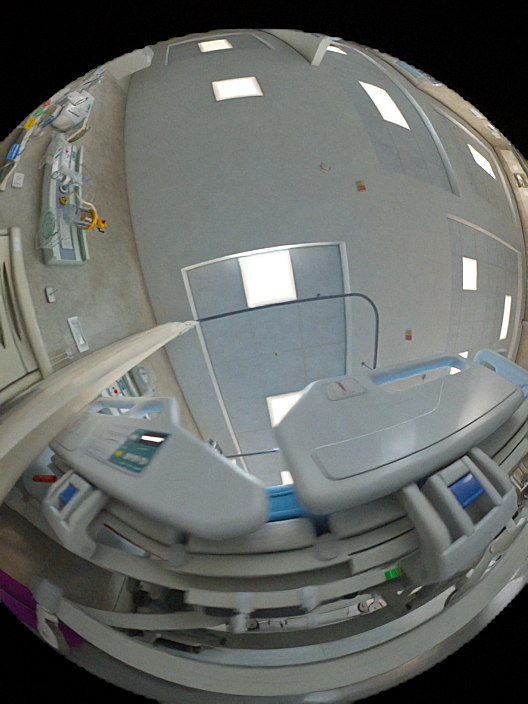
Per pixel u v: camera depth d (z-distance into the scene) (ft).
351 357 6.979
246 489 0.763
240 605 0.431
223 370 7.582
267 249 5.417
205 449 1.052
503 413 0.567
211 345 7.114
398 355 6.988
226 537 0.620
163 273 5.425
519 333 6.300
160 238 4.895
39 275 1.710
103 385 2.017
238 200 4.521
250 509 0.667
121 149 2.815
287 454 0.922
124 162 3.264
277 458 10.023
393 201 4.249
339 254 5.721
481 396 0.765
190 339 6.476
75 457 1.056
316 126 3.017
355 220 4.756
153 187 4.021
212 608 0.562
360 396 1.214
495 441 0.605
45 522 0.735
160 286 5.606
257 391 8.057
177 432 1.246
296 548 0.660
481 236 4.332
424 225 4.499
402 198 4.125
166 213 4.530
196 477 0.863
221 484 0.807
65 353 2.418
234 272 5.996
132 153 3.145
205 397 7.537
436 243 4.763
